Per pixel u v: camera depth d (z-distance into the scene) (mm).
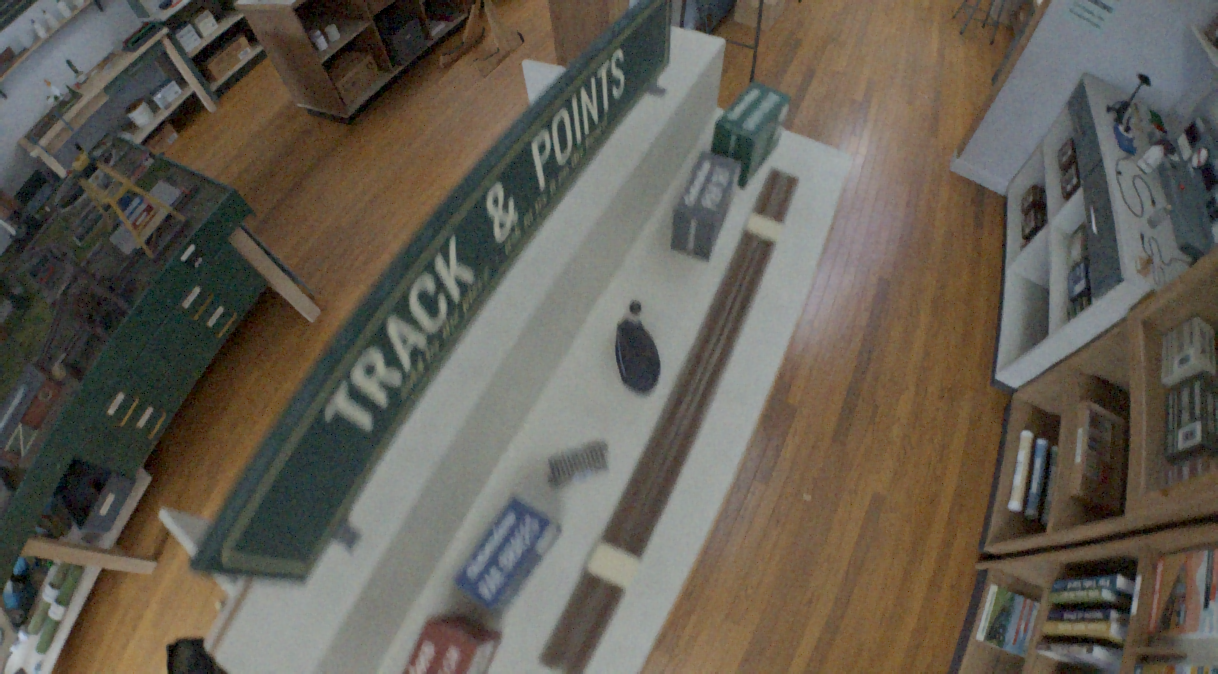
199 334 1566
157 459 1947
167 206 1342
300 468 393
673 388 735
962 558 1604
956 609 1523
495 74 2999
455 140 2721
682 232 793
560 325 697
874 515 1714
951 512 1686
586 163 671
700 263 829
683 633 1586
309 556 444
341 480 455
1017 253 2074
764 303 790
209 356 1641
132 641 1559
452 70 3065
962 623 1497
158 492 1873
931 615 1527
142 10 2492
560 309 671
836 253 2238
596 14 2377
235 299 1669
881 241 2260
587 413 725
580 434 712
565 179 636
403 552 525
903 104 2735
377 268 2342
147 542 1765
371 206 2535
